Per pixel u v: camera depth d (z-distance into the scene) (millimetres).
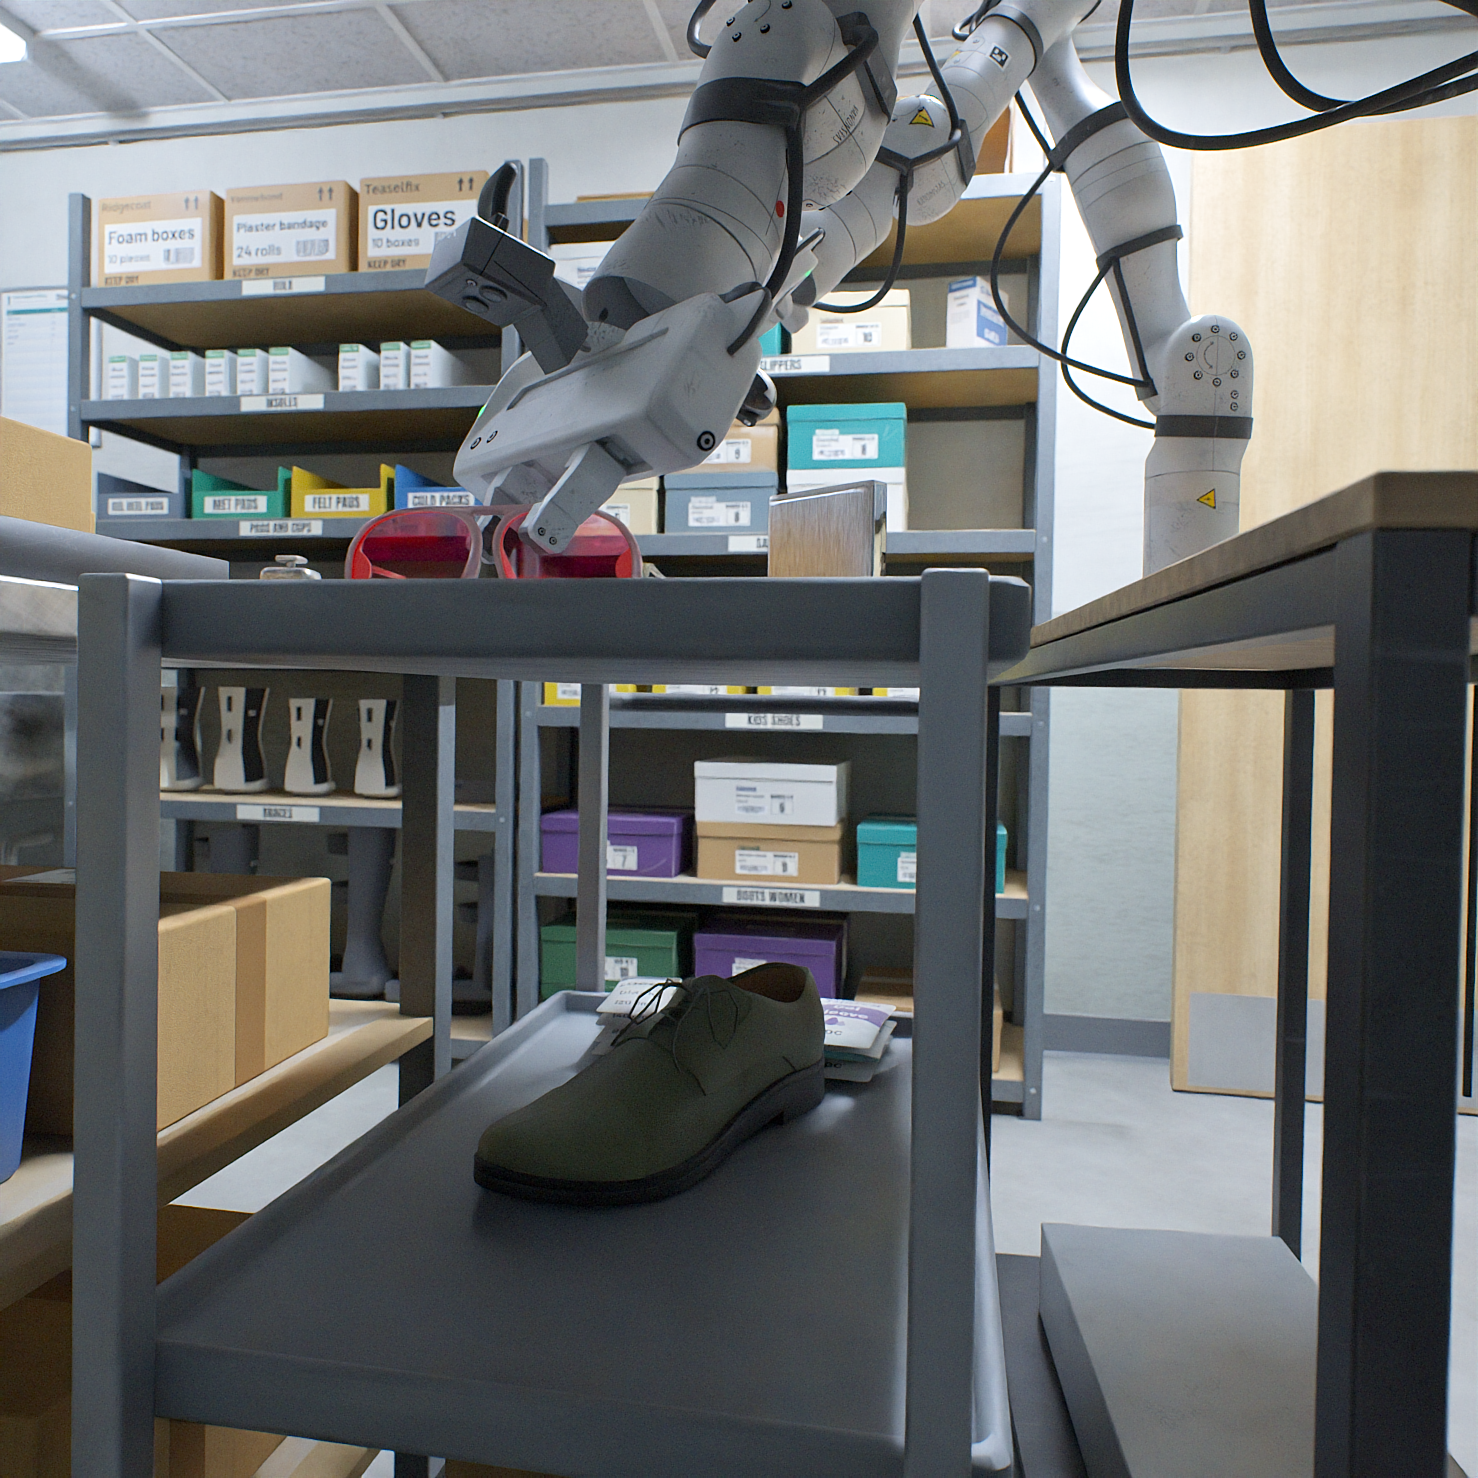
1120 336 2585
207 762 3023
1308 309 2319
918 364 2235
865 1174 760
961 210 2343
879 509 621
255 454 2946
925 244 2519
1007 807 2644
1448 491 308
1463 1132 2192
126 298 2555
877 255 2585
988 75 1027
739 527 2340
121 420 2719
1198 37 2510
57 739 2785
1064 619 782
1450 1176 310
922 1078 418
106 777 479
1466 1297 1570
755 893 2309
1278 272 2329
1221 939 2368
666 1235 669
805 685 1020
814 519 648
